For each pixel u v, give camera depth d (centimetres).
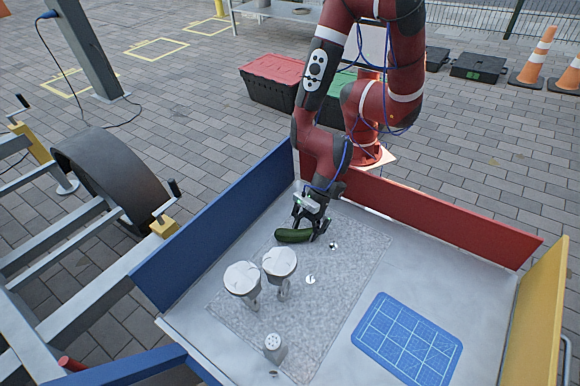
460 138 219.3
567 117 230.8
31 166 221.8
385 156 135.6
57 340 89.2
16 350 83.6
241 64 333.3
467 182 187.5
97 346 129.5
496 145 211.5
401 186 94.4
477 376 71.2
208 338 80.5
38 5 578.8
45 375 78.8
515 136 217.6
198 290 90.4
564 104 243.7
